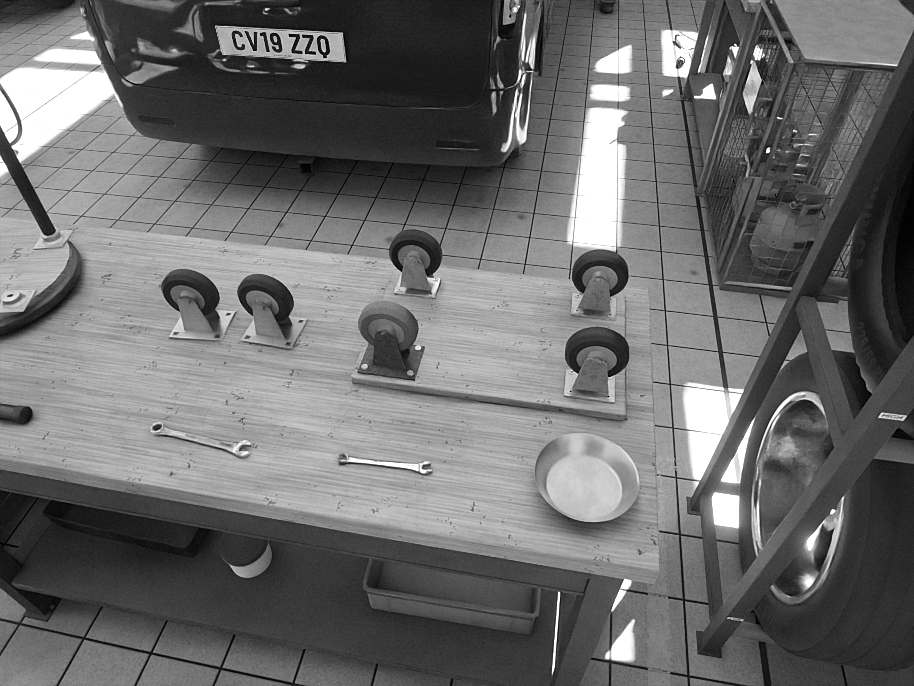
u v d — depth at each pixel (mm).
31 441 1014
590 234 2920
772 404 1652
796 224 2492
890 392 916
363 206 3093
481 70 2431
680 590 1749
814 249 1251
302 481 960
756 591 1370
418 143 2689
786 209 2541
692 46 4517
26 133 3665
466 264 2770
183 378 1108
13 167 1182
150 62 2641
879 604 1148
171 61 2614
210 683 1588
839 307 2561
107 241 1393
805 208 2435
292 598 1539
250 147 2875
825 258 1235
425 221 3000
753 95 2406
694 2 5191
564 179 3257
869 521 1142
